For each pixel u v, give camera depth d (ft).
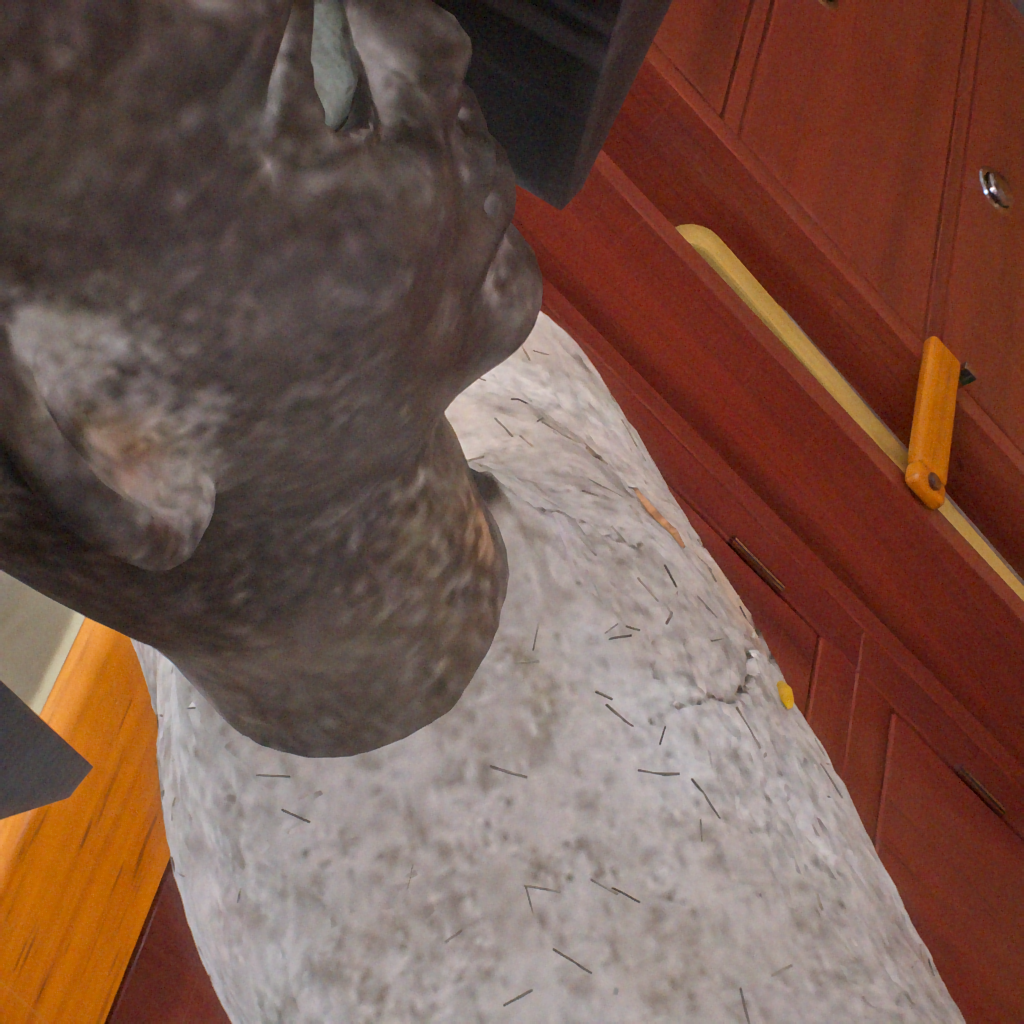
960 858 4.187
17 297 0.263
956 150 4.885
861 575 4.277
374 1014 0.343
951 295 4.594
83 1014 2.512
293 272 0.275
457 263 0.300
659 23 0.325
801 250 4.281
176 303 0.270
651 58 4.092
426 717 0.348
